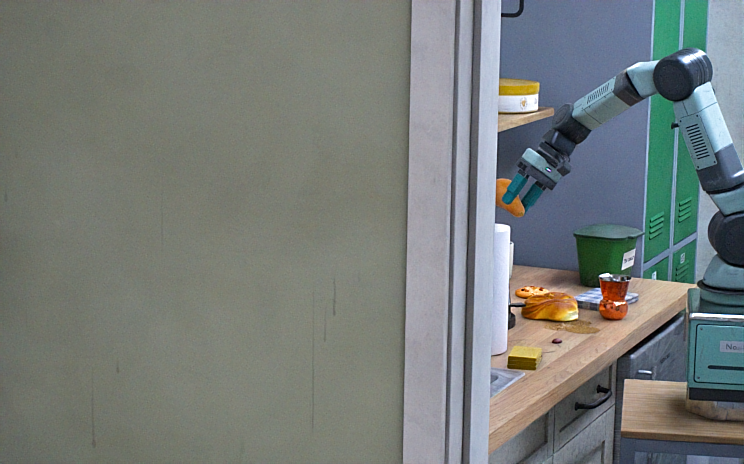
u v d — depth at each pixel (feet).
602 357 13.016
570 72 15.771
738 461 19.490
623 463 12.095
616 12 15.502
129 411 8.780
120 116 8.525
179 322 8.568
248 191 8.285
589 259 15.167
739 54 19.211
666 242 16.475
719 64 19.322
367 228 8.047
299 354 8.307
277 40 8.091
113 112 8.539
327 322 8.215
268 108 8.168
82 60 8.568
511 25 15.940
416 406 8.025
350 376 8.208
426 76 7.744
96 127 8.595
